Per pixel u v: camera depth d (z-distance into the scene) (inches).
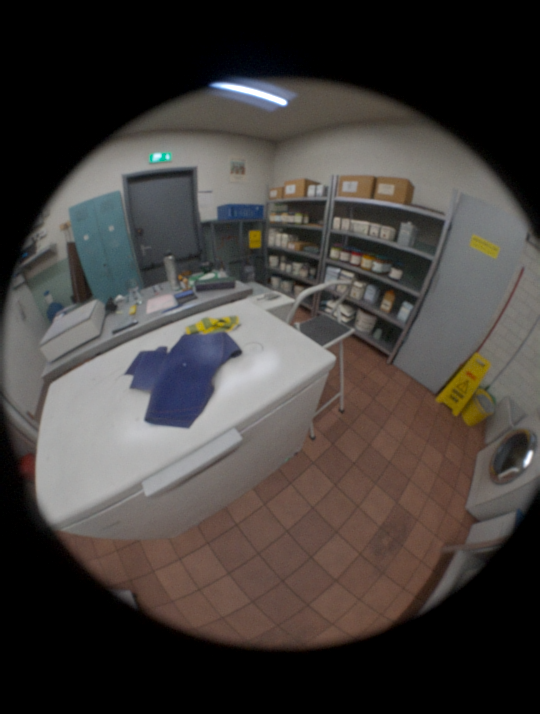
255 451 22.27
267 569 23.55
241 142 58.72
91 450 10.34
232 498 30.79
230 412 15.38
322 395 58.80
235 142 57.21
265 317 28.10
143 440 12.31
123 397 15.14
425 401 57.56
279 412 19.84
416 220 48.29
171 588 16.53
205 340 21.25
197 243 90.20
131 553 19.66
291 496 35.97
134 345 21.63
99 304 26.23
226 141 54.46
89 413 12.92
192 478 15.44
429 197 39.22
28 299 30.58
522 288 26.74
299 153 63.90
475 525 21.82
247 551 26.19
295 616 15.32
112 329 24.81
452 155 21.54
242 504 33.87
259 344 22.82
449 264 38.80
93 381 16.06
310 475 39.87
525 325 29.76
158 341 22.48
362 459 42.79
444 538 23.42
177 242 82.95
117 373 17.48
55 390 13.79
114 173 34.62
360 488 37.05
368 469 40.63
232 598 17.79
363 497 35.31
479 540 16.45
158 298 34.14
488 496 21.92
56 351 17.54
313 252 79.96
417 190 40.87
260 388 17.62
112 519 9.71
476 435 44.67
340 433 48.71
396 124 26.20
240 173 72.71
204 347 20.76
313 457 43.40
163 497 13.77
